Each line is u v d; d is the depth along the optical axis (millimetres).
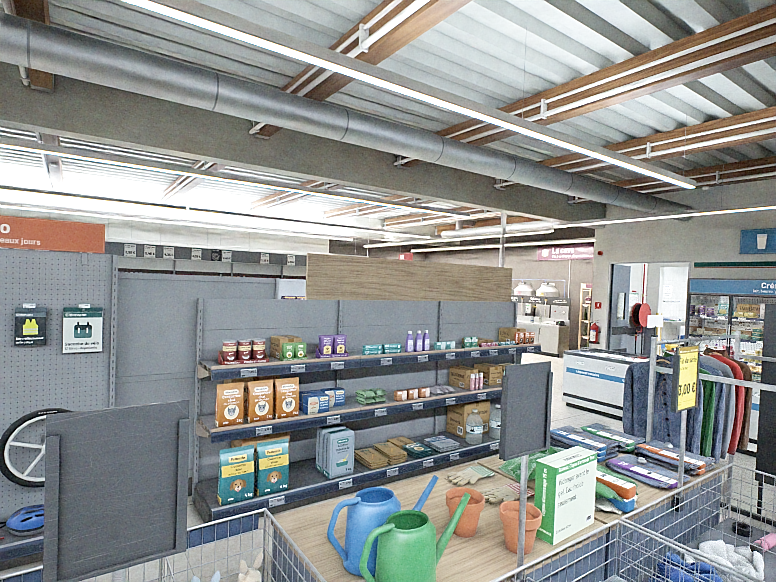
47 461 790
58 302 3042
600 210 9866
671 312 15168
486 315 5391
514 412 1500
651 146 5866
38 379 2999
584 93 4312
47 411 2901
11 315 2907
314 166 6033
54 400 3052
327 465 3761
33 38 2992
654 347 2953
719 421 3045
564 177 6271
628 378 3209
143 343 3448
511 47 3935
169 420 907
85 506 832
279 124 4088
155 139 4961
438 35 3857
